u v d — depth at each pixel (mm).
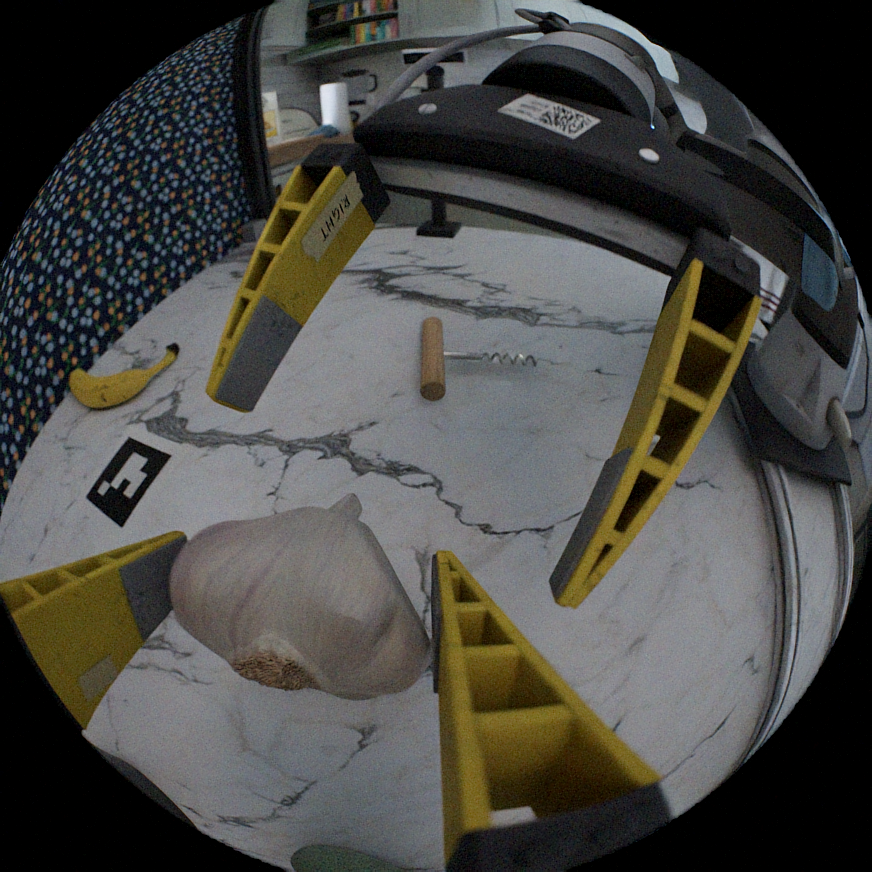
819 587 133
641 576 177
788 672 89
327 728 133
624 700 132
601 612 166
